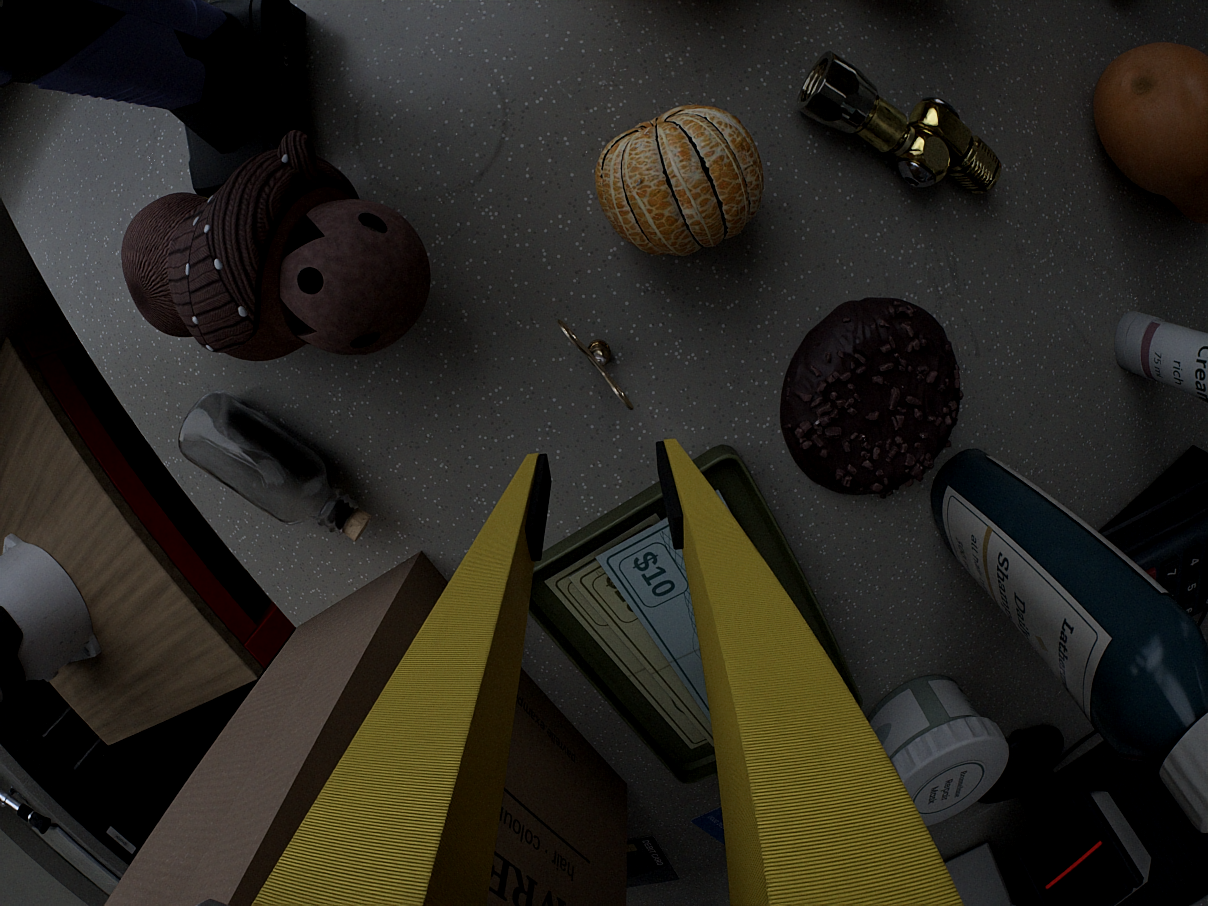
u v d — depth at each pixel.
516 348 0.221
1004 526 0.155
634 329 0.209
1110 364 0.158
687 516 0.090
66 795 0.781
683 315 0.203
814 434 0.198
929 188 0.156
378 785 0.053
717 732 0.065
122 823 0.853
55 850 0.898
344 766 0.056
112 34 0.090
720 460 0.210
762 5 0.139
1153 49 0.063
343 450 0.257
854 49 0.138
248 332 0.164
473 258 0.207
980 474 0.179
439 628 0.076
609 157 0.148
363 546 0.280
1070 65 0.103
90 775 0.849
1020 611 0.147
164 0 0.101
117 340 0.251
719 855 0.360
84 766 0.848
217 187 0.186
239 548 0.298
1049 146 0.127
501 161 0.188
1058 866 0.191
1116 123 0.091
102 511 0.432
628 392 0.221
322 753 0.160
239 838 0.140
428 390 0.236
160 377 0.257
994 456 0.196
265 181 0.140
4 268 0.363
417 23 0.165
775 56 0.149
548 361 0.221
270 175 0.141
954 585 0.228
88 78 0.096
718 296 0.196
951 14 0.116
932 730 0.218
